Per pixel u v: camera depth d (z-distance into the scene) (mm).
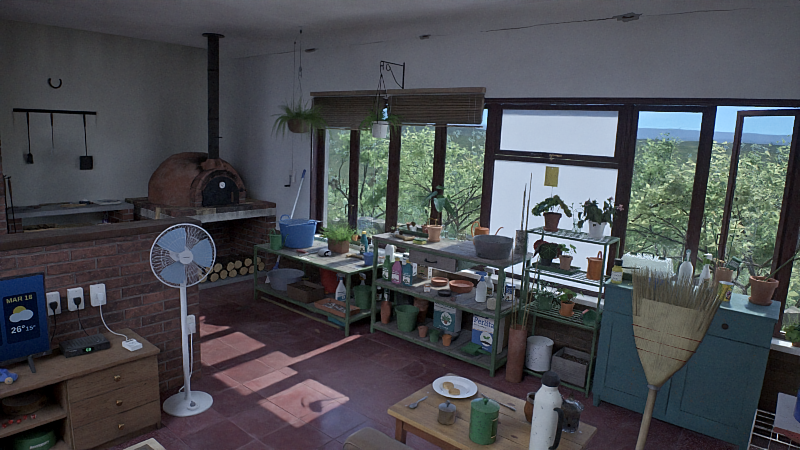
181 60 6056
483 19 3967
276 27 4872
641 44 3279
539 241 3714
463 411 1981
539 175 3961
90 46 5252
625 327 3105
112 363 2526
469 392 2100
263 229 5953
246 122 6171
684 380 2902
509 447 1752
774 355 2956
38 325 2406
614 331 3151
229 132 6429
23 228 4959
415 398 2068
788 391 2922
